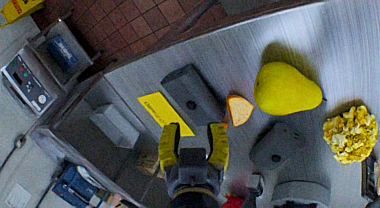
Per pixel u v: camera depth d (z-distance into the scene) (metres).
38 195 1.611
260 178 0.468
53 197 1.743
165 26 1.398
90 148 2.213
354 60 0.202
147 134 2.120
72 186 1.784
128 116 2.018
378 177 0.310
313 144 0.334
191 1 1.186
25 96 1.278
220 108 0.346
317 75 0.244
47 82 1.390
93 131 2.274
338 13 0.177
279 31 0.229
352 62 0.206
